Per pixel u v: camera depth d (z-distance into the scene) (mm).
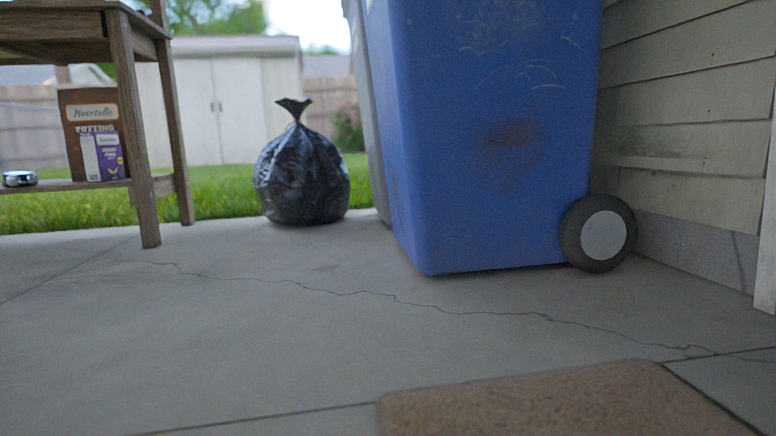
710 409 553
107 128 1755
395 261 1332
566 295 992
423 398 608
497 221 1109
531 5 1005
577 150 1102
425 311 942
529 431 531
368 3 1265
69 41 1924
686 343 750
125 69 1550
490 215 1103
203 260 1457
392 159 1273
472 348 770
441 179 1062
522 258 1143
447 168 1058
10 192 1574
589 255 1102
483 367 706
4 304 1122
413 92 1006
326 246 1564
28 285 1275
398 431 543
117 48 1535
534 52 1030
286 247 1579
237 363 759
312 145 1936
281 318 944
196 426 595
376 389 659
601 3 1034
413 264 1291
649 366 655
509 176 1088
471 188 1079
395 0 962
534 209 1118
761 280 858
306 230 1863
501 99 1042
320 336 847
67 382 724
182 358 787
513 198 1103
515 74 1034
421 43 985
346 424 582
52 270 1426
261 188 1938
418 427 545
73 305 1089
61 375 748
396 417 569
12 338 910
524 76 1039
